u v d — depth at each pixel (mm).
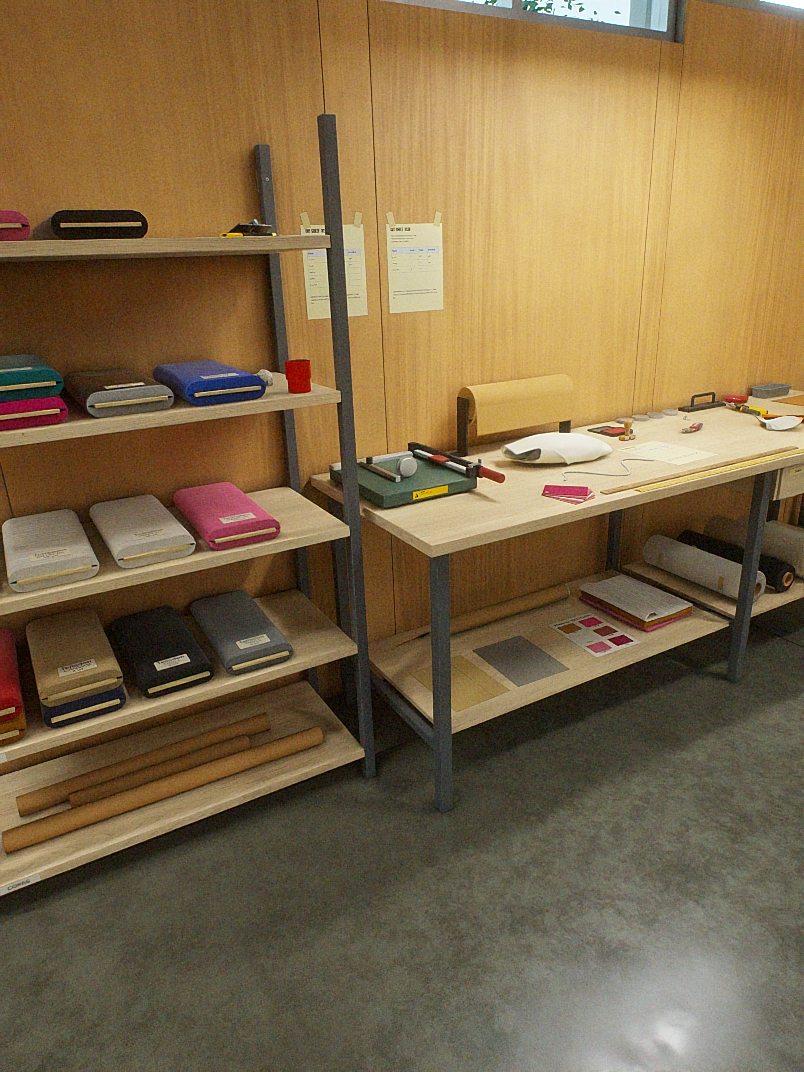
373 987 1667
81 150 1877
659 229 2912
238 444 2316
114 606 2274
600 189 2713
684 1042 1524
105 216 1547
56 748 2318
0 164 1802
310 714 2489
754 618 3260
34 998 1675
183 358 2155
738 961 1692
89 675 1828
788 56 2977
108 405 1649
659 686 2778
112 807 2032
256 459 2361
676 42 2730
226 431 2285
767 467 2406
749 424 2923
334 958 1741
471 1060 1507
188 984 1692
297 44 2054
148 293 2056
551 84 2484
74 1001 1664
